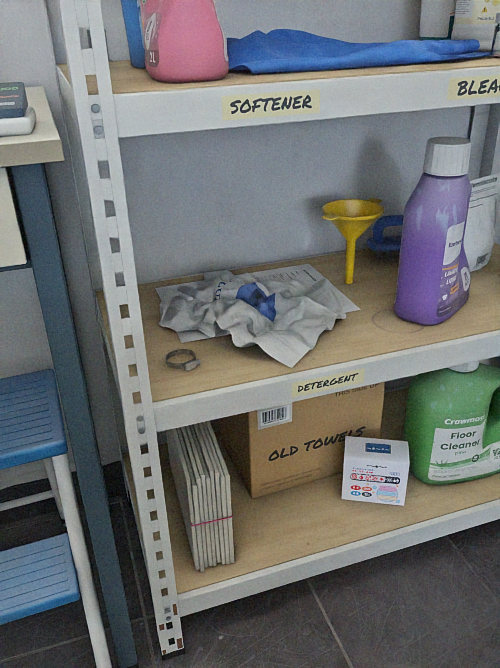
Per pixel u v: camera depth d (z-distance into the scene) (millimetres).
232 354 866
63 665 988
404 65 729
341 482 1156
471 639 1007
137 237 1082
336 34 1031
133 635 1031
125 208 633
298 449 1106
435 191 842
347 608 1064
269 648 1003
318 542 1031
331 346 878
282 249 1186
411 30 1069
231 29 974
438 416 1064
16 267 629
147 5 661
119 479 1304
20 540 1222
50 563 897
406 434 1161
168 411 772
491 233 1080
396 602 1072
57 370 693
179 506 1114
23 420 841
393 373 866
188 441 964
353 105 664
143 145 1012
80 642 1023
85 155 597
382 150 1158
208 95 610
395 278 1081
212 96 612
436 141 839
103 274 659
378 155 1160
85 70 563
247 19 975
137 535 1224
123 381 728
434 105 695
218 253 1146
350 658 984
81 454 756
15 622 1060
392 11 1043
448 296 906
